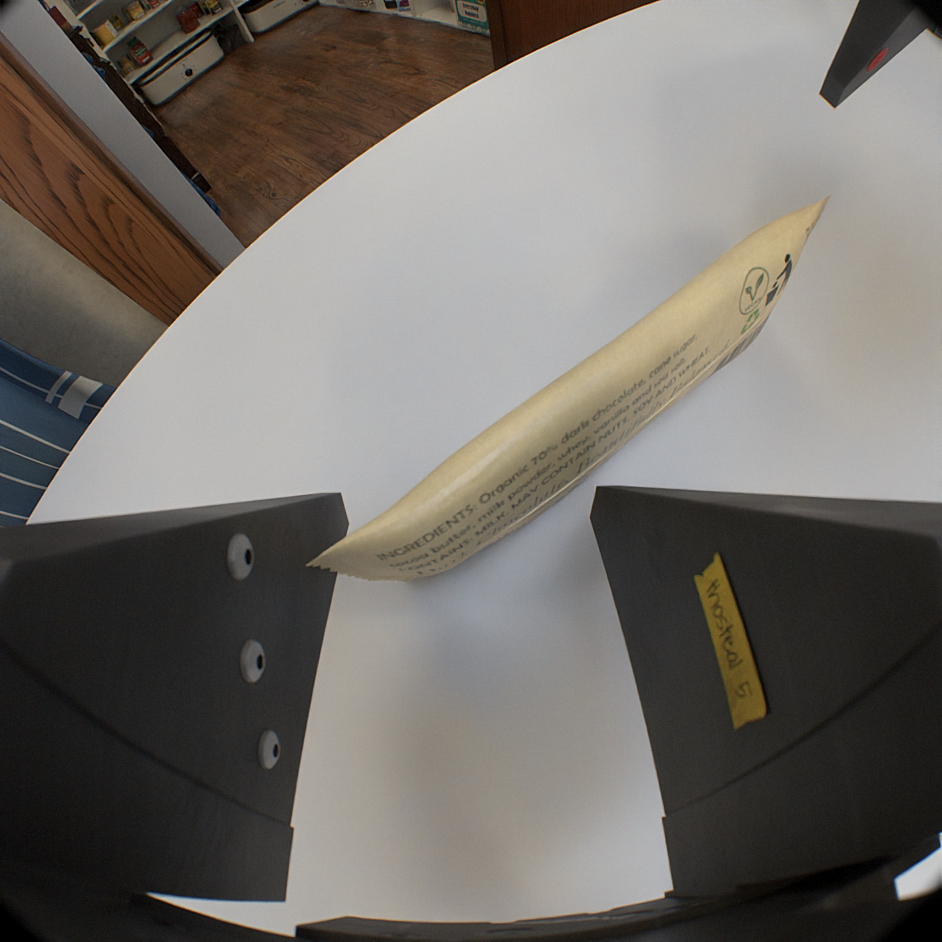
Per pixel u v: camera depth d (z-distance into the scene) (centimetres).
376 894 11.3
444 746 12.6
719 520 5.2
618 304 15.2
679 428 13.9
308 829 12.3
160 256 26.5
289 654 6.9
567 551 13.5
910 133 15.4
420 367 15.7
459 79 132.2
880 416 12.6
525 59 19.9
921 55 17.5
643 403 9.4
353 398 15.8
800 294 14.2
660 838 10.7
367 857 11.8
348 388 16.0
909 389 12.6
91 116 22.5
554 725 12.3
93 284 24.7
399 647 13.6
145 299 27.9
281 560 7.0
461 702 12.9
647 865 10.4
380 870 11.6
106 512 16.6
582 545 13.5
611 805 11.3
